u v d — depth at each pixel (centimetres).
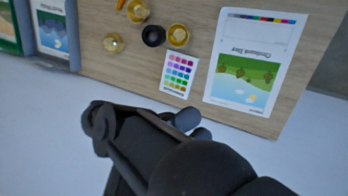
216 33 51.8
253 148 53.3
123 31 62.0
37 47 79.1
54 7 67.9
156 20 56.6
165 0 53.5
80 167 37.6
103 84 73.6
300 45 45.9
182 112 8.4
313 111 86.9
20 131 43.5
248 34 49.0
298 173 47.2
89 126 5.4
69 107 55.5
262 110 55.0
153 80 64.8
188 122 8.3
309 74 47.5
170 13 54.4
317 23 43.2
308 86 124.9
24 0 70.7
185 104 63.7
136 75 66.6
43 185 32.9
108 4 60.4
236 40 50.6
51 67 71.1
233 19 49.0
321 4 41.7
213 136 55.1
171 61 58.0
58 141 42.8
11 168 34.8
